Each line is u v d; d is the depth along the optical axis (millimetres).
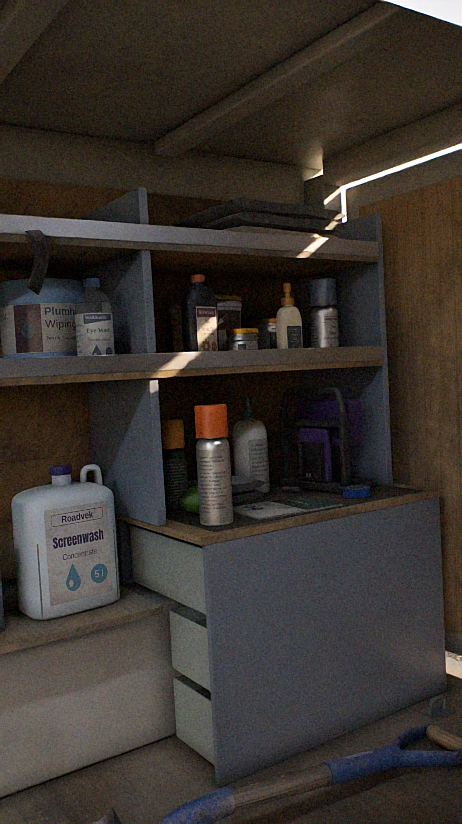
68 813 1307
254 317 1972
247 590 1389
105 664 1472
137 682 1512
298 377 2070
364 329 1822
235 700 1377
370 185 1936
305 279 1995
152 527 1486
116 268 1513
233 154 1883
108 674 1475
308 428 1792
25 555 1408
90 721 1455
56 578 1404
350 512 1532
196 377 1881
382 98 1545
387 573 1597
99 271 1584
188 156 1836
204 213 1643
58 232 1317
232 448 1956
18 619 1418
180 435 1599
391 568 1604
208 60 1312
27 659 1382
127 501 1553
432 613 1680
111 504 1482
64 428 1691
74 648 1434
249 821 1254
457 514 1774
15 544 1449
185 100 1496
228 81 1411
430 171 1768
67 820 1286
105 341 1407
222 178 1897
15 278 1606
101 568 1461
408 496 1629
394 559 1609
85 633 1447
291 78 1338
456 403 1752
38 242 1273
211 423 1406
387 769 1345
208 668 1400
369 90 1496
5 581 1648
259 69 1363
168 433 1590
